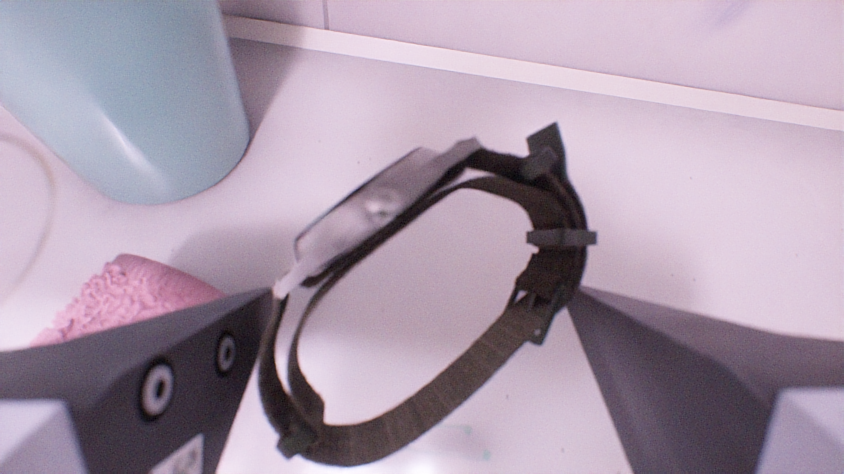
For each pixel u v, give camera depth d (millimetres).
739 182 222
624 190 211
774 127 244
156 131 146
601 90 240
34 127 138
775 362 54
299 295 169
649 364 70
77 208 175
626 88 240
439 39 230
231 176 190
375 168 201
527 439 155
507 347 96
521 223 196
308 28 228
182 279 123
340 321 167
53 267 164
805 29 209
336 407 153
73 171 165
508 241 191
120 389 51
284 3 219
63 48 111
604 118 232
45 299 158
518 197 107
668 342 65
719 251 201
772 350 58
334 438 96
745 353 57
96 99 127
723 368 53
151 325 72
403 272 179
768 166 230
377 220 76
